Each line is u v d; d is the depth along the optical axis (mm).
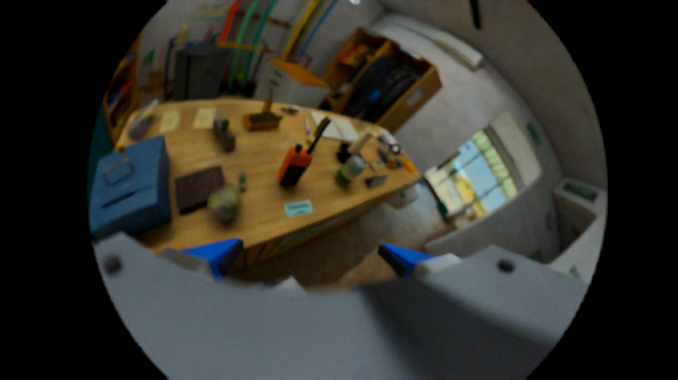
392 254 66
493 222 1464
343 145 680
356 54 1887
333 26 1737
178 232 174
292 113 646
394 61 1678
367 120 2102
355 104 2166
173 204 186
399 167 1058
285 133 543
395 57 1620
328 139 699
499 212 1391
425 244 2379
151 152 118
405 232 2323
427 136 1980
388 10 1531
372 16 1678
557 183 587
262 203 352
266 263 981
